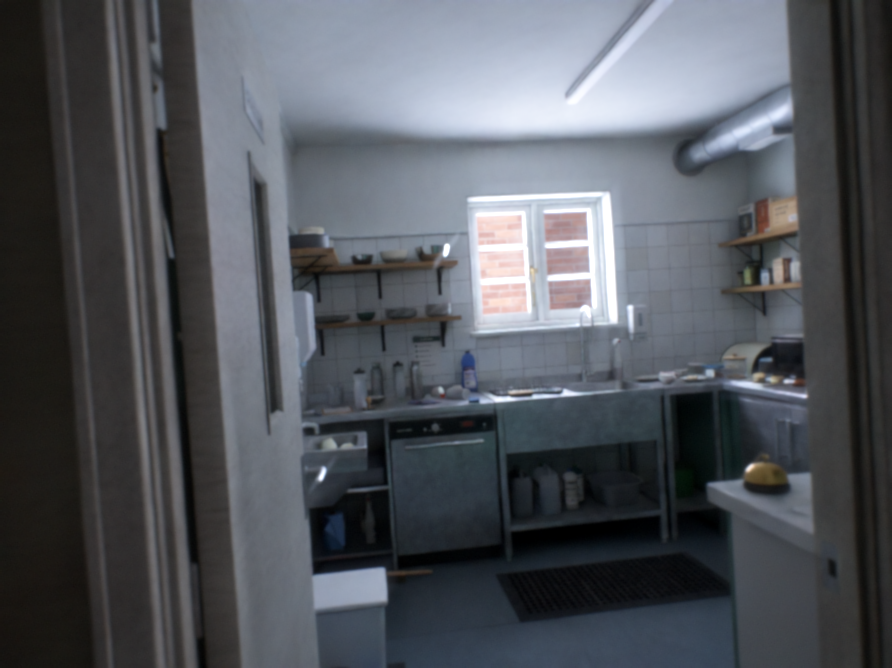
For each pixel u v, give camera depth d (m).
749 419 3.482
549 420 3.541
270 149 1.469
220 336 0.841
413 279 4.044
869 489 0.829
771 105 3.260
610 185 4.204
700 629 2.667
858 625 0.849
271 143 1.494
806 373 0.939
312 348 3.018
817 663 1.085
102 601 0.679
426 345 4.059
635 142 4.221
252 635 0.911
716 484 1.359
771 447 3.306
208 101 0.866
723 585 3.040
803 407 3.039
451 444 3.419
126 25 0.714
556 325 4.317
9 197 0.686
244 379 0.981
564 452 4.194
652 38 2.679
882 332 0.801
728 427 3.720
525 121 3.715
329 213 3.969
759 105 3.375
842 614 0.877
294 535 1.424
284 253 1.598
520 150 4.120
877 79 0.794
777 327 4.127
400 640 2.741
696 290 4.296
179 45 0.809
